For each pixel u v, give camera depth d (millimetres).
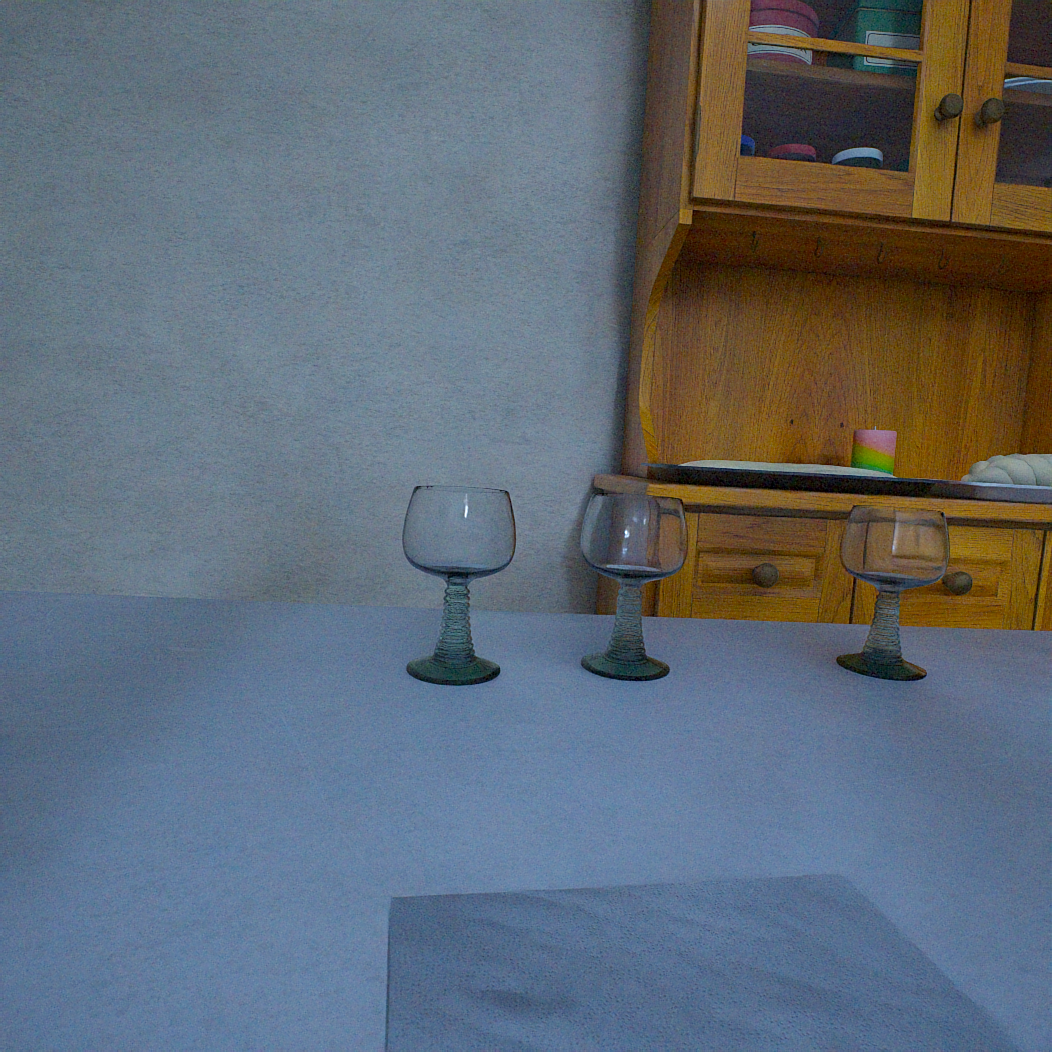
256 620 695
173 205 1244
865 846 336
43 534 1285
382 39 1242
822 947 260
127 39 1210
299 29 1230
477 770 396
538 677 567
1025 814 375
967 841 345
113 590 1305
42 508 1280
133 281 1252
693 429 1327
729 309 1309
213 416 1287
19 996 218
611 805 364
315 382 1295
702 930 266
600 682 563
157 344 1267
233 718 449
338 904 273
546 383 1327
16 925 249
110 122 1222
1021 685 614
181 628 650
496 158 1278
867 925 273
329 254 1274
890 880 309
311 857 303
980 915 286
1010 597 1017
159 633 630
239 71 1230
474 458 1331
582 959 247
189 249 1254
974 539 1004
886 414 1353
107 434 1276
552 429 1337
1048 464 1039
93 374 1263
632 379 1276
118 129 1224
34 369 1255
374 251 1279
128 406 1274
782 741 461
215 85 1229
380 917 267
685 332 1307
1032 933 276
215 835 315
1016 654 723
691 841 333
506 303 1306
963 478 1093
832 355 1333
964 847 339
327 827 328
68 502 1283
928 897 297
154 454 1286
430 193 1276
